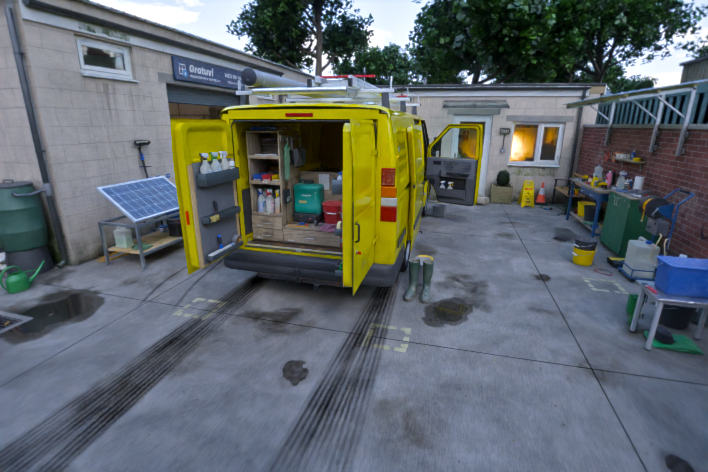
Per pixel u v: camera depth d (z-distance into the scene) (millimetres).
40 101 4186
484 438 2183
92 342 3098
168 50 5961
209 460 2021
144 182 5127
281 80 3849
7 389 2521
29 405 2383
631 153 5964
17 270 4362
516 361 2909
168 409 2382
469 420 2319
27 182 4355
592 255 4868
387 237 3430
